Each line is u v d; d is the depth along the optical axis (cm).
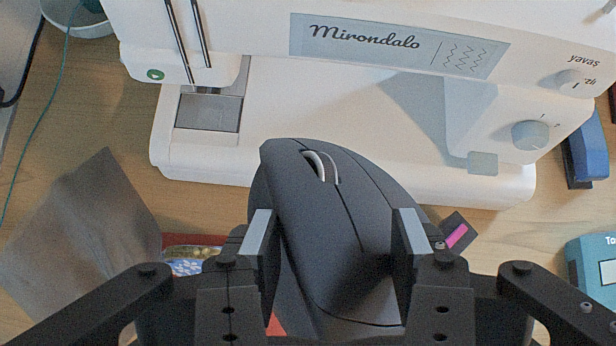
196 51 33.1
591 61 27.9
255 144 44.6
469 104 38.2
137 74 35.7
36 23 59.9
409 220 14.3
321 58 32.1
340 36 29.4
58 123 53.0
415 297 8.9
